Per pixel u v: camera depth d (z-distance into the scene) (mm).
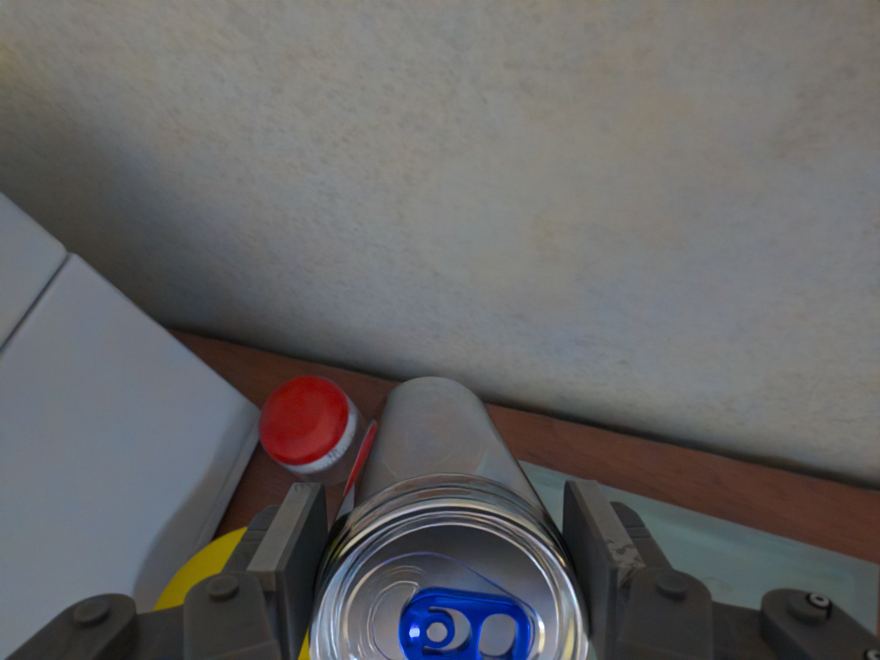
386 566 113
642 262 243
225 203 313
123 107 267
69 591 290
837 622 83
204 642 82
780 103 163
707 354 286
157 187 322
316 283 361
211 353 488
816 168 177
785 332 251
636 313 276
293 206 294
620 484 364
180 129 268
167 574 356
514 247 263
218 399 373
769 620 85
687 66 163
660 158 193
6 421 246
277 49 207
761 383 293
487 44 178
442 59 188
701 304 254
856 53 144
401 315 361
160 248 394
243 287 405
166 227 362
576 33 165
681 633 82
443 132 216
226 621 86
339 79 210
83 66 250
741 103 167
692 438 378
